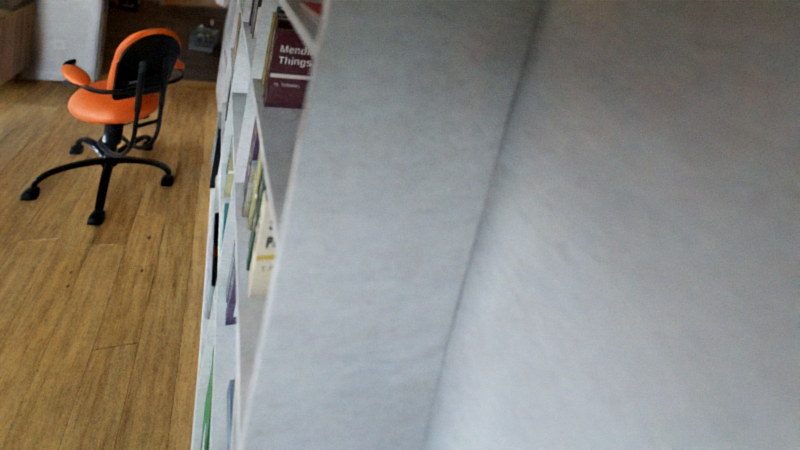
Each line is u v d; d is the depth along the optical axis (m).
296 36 0.870
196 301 1.530
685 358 0.344
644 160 0.386
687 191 0.352
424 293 0.559
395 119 0.483
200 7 6.250
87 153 2.260
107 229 1.778
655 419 0.359
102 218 1.791
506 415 0.504
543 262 0.476
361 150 0.480
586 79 0.453
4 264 1.552
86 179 2.058
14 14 2.606
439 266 0.556
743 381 0.310
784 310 0.294
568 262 0.447
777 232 0.301
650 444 0.361
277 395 0.523
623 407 0.383
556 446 0.441
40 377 1.235
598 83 0.439
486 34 0.494
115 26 4.547
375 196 0.500
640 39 0.404
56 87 2.929
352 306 0.528
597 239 0.420
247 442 0.525
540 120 0.506
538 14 0.533
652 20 0.396
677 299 0.352
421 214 0.527
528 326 0.487
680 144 0.361
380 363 0.563
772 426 0.293
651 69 0.390
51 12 2.936
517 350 0.498
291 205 0.469
